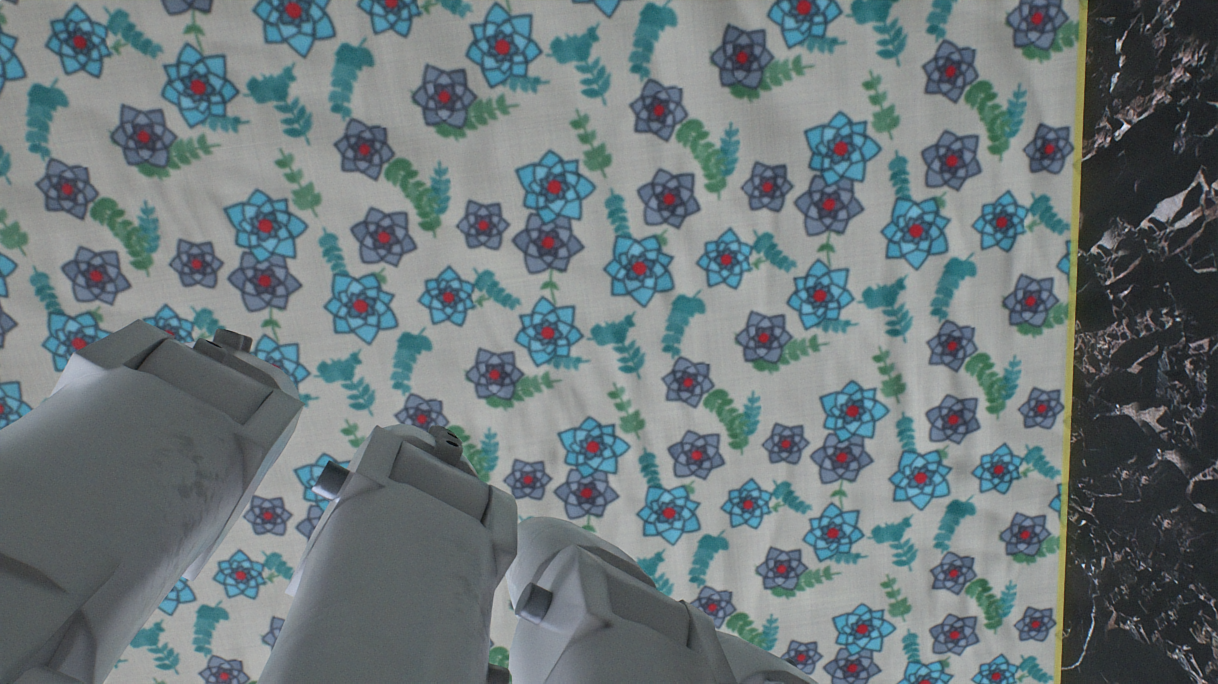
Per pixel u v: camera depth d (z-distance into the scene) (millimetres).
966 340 582
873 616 646
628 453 594
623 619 71
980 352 586
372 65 509
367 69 509
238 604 613
